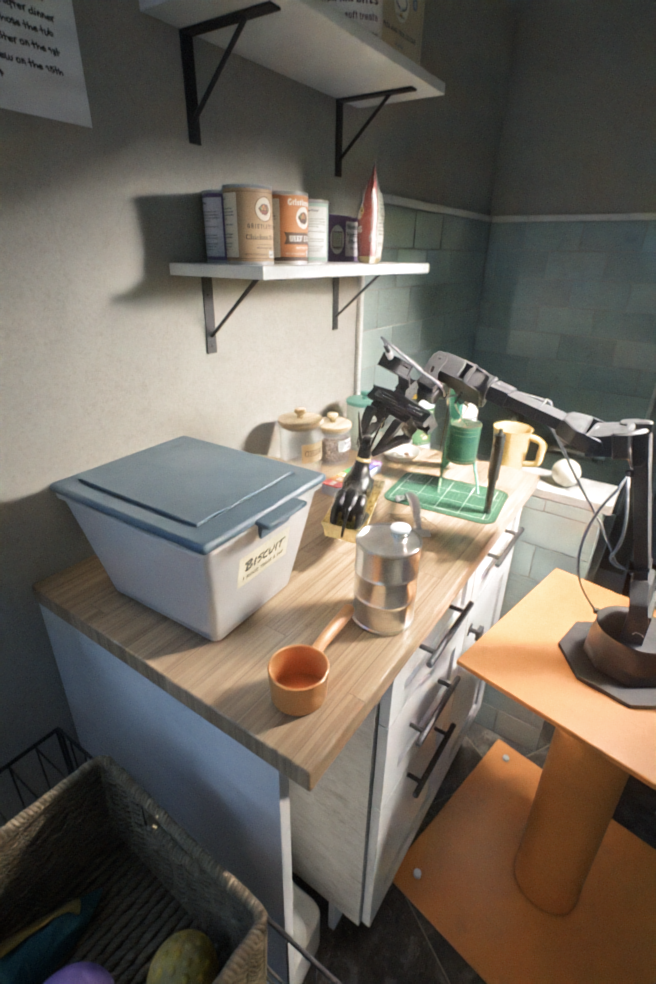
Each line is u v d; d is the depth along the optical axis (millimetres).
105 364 789
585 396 1976
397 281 1465
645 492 772
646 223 1682
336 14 718
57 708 883
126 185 741
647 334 1789
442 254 1666
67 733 915
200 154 829
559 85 1691
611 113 1642
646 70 1561
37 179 644
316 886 1096
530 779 1437
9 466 709
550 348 1987
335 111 1071
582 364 1943
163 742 708
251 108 890
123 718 765
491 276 2017
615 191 1706
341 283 1254
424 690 912
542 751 1534
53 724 885
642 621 812
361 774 853
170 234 822
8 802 852
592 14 1585
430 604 753
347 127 1117
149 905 611
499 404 861
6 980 522
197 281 892
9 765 780
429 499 1068
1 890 565
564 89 1687
